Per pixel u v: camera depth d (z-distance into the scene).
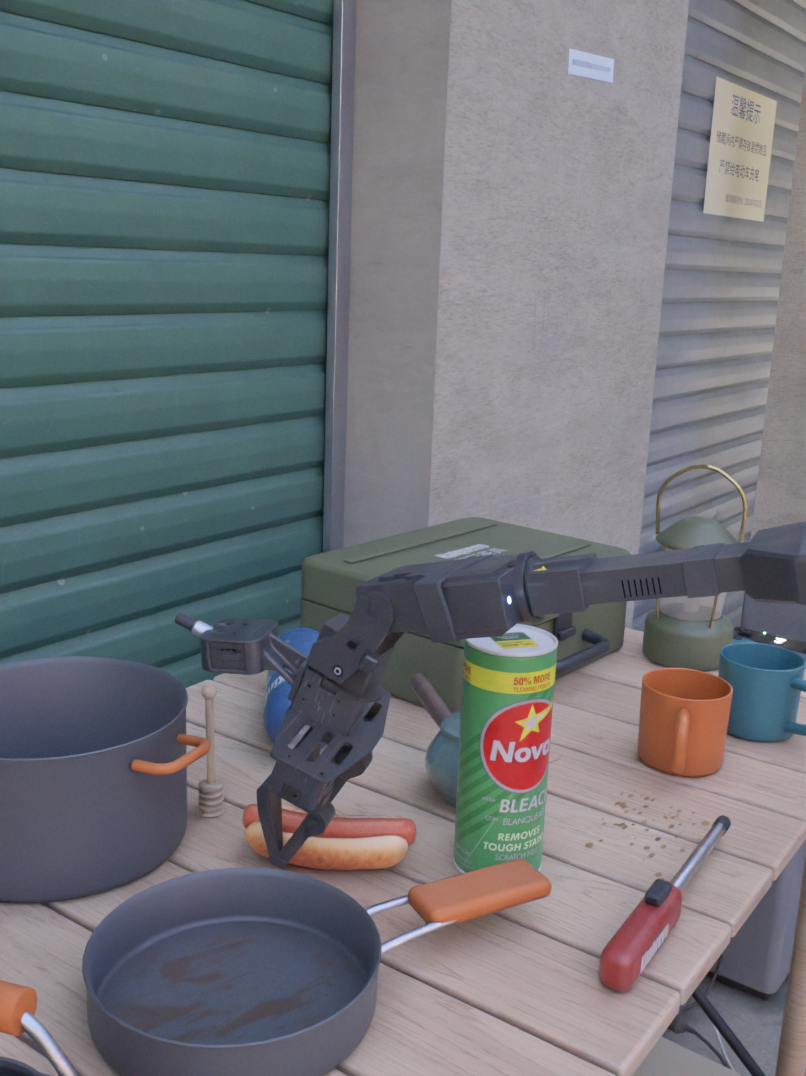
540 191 1.663
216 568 1.491
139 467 1.353
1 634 1.233
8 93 1.140
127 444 1.344
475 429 1.631
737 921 0.774
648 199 1.963
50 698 0.910
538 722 0.777
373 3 1.478
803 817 0.921
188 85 1.311
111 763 0.750
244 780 0.947
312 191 1.521
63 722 0.918
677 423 2.701
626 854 0.851
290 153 1.470
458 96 1.456
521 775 0.781
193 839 0.848
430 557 1.219
